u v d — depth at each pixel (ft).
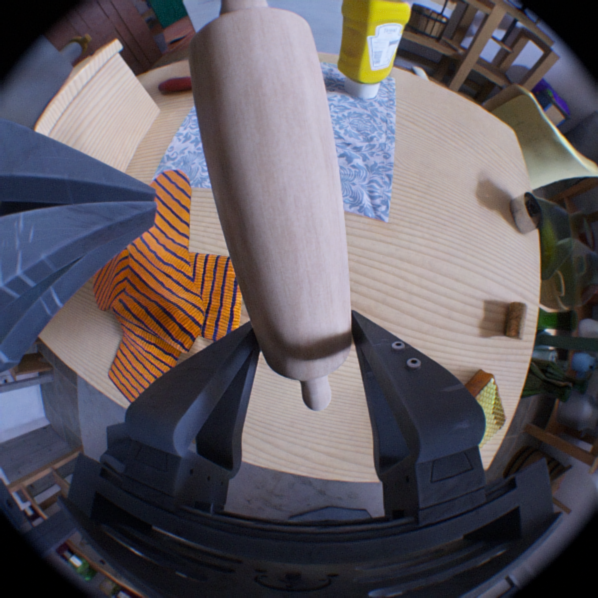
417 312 0.611
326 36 2.094
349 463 0.592
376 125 0.645
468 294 0.607
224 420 0.265
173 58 3.752
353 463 0.592
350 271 0.624
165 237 0.631
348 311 0.287
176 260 0.605
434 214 0.624
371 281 0.621
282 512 1.056
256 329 0.285
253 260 0.215
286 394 0.612
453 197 0.625
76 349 0.646
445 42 1.843
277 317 0.246
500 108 0.836
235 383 0.300
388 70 0.506
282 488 1.070
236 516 0.164
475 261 0.611
